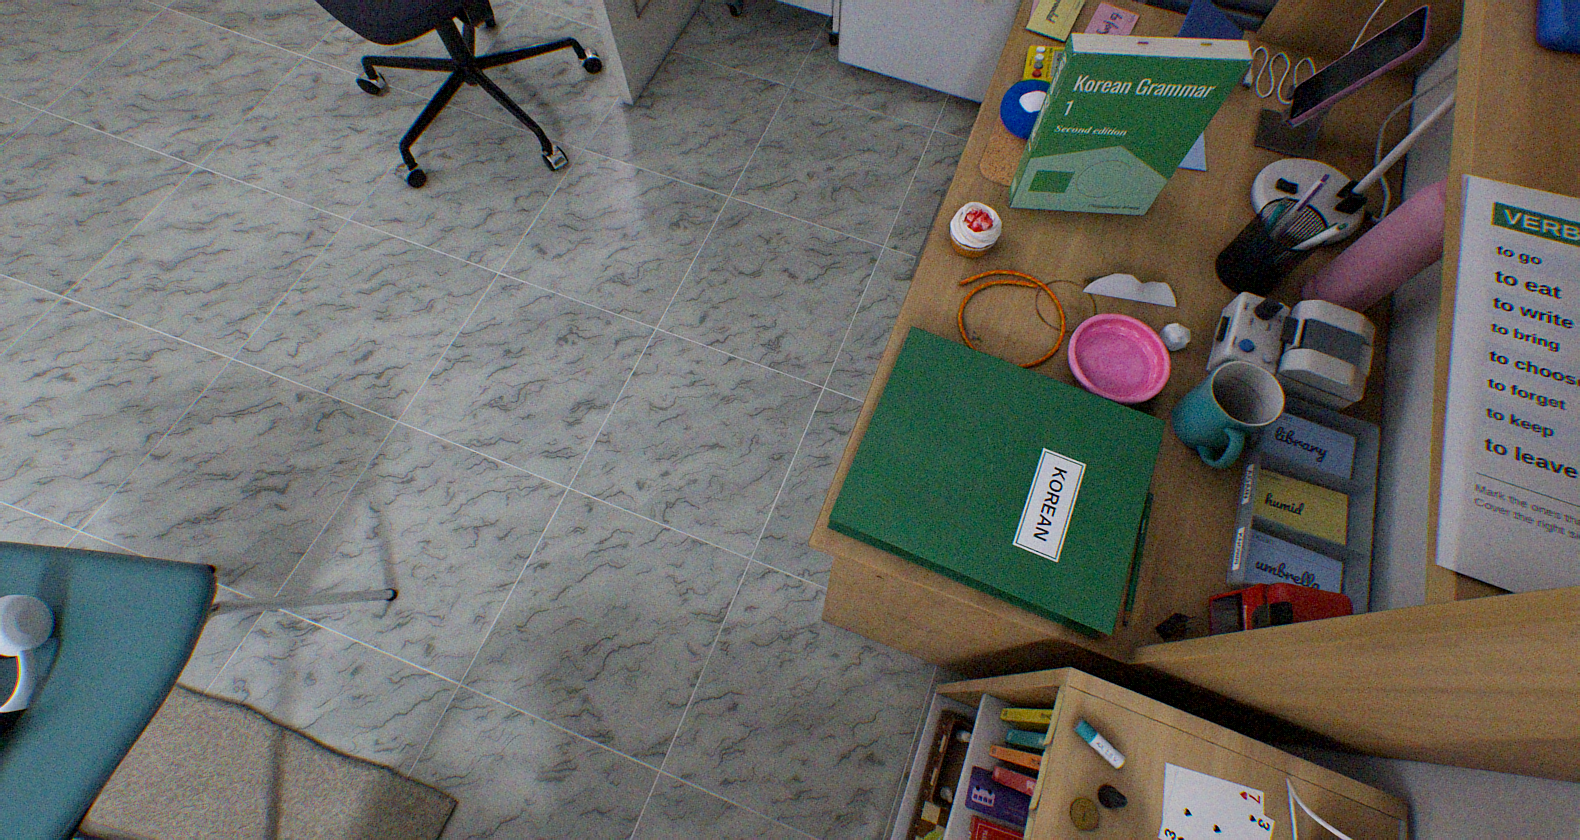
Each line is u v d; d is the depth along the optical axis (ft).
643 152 6.349
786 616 4.798
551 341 5.580
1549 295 1.494
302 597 4.066
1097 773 2.104
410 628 4.716
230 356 5.468
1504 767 1.815
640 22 6.160
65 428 5.216
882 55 6.409
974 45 5.983
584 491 5.109
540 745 4.457
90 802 3.106
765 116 6.549
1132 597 2.482
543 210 6.075
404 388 5.395
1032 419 2.610
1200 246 3.108
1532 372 1.422
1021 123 3.214
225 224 5.939
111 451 5.155
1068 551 2.420
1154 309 2.975
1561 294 1.495
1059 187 3.028
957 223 2.968
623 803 4.342
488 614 4.760
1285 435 2.731
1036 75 3.393
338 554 4.897
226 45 6.711
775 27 7.010
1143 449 2.573
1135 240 3.113
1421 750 1.972
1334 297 2.859
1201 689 2.328
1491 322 1.466
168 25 6.779
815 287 5.829
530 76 6.678
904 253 5.984
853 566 2.703
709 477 5.171
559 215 6.058
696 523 5.035
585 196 6.143
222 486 5.069
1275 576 2.523
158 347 5.484
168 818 4.273
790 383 5.482
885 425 2.588
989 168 3.234
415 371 5.453
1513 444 1.361
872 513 2.458
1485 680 1.352
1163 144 2.771
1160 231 3.135
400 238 5.932
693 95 6.632
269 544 4.915
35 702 3.145
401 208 6.049
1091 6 3.694
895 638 4.185
